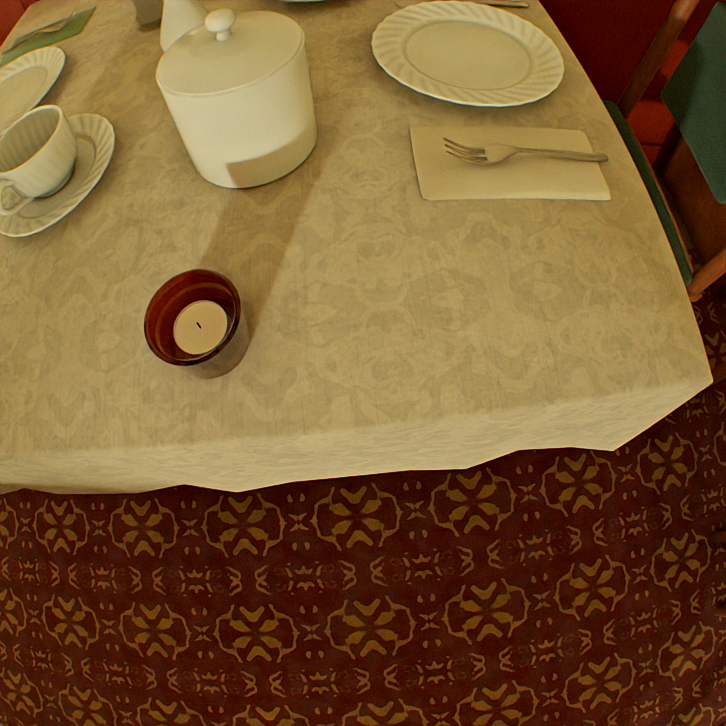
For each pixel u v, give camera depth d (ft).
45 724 2.653
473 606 3.127
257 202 1.243
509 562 3.224
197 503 3.368
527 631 3.052
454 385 1.081
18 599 3.039
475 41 1.444
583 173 1.262
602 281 1.163
